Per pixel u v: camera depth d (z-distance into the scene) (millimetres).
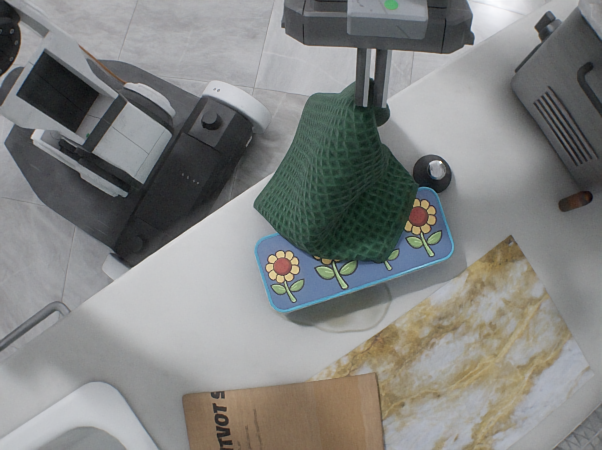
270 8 1533
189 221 1265
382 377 535
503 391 531
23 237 1448
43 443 520
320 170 436
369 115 374
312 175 448
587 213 557
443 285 548
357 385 530
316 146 444
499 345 538
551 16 507
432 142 569
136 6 1542
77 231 1449
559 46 433
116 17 1538
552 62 459
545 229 555
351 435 523
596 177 501
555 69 462
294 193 494
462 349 538
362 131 387
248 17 1530
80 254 1440
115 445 645
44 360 540
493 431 525
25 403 533
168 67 1511
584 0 374
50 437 520
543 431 525
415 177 555
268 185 557
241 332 544
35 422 522
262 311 547
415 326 542
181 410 533
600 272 548
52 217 1455
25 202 1462
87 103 809
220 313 547
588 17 372
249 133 1350
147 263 554
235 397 530
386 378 535
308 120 515
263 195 553
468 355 537
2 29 619
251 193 563
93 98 815
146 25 1532
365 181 444
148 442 520
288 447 522
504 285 546
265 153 1472
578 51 412
